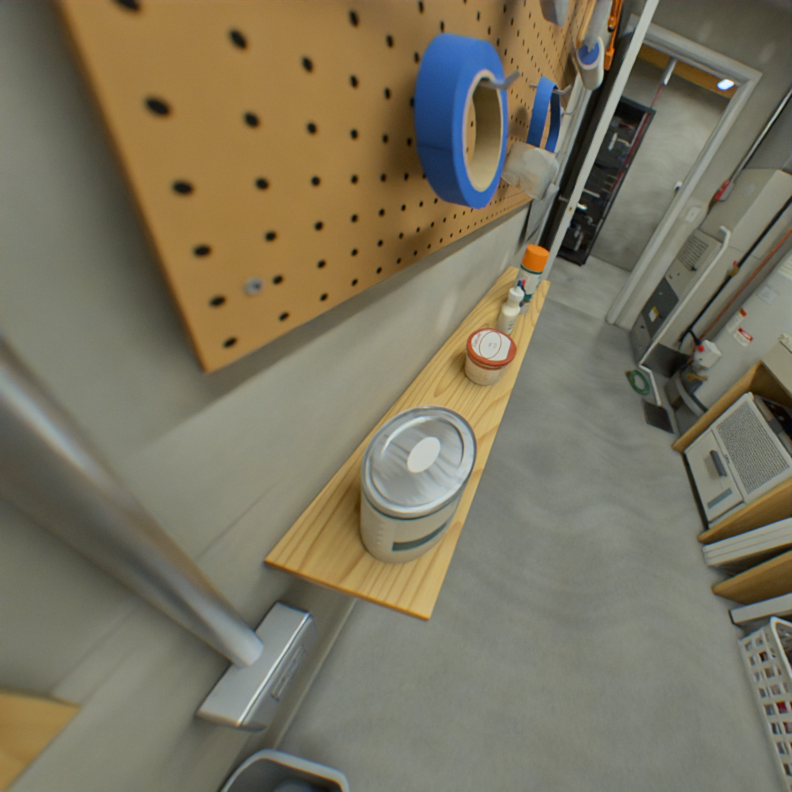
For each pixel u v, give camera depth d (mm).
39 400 82
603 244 4253
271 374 184
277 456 220
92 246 93
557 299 2648
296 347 195
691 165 3594
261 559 252
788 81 1659
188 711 236
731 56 1647
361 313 253
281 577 300
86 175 87
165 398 131
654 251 2239
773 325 1339
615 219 4054
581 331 2308
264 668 272
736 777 711
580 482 1216
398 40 153
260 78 102
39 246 84
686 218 2095
